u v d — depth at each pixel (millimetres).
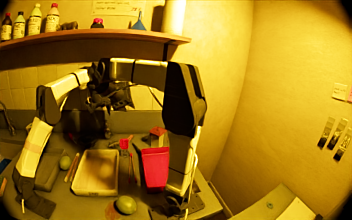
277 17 560
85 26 494
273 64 670
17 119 466
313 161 397
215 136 1079
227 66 852
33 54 421
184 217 333
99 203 323
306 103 472
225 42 777
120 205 303
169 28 523
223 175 1148
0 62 309
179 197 285
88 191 321
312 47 395
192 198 402
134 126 780
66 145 543
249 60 872
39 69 465
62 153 431
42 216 179
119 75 277
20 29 274
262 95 779
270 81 708
